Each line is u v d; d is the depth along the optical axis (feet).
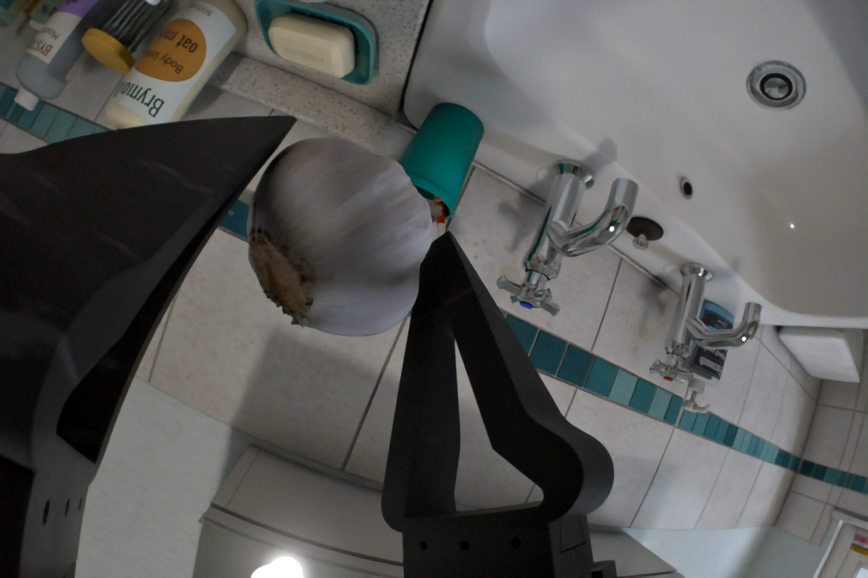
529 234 1.370
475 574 0.177
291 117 0.208
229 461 1.071
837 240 0.919
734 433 1.848
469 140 0.995
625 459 1.531
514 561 0.166
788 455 2.236
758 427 1.968
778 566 1.981
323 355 1.154
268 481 0.926
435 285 0.300
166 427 1.001
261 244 0.214
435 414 0.273
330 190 0.197
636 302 1.535
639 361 1.543
